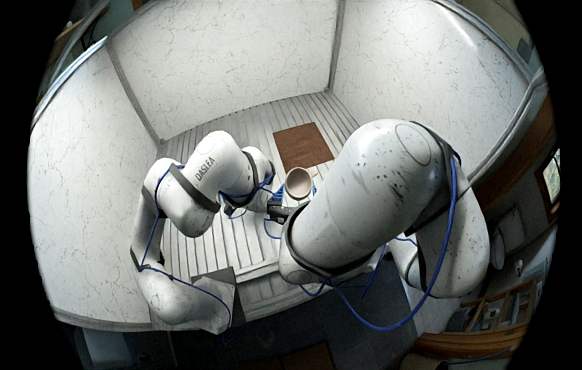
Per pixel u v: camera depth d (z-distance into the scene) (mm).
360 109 821
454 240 82
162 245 515
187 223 187
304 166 725
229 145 231
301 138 810
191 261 502
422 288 130
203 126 886
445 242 77
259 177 355
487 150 220
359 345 833
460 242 77
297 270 238
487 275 818
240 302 414
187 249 524
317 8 606
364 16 522
